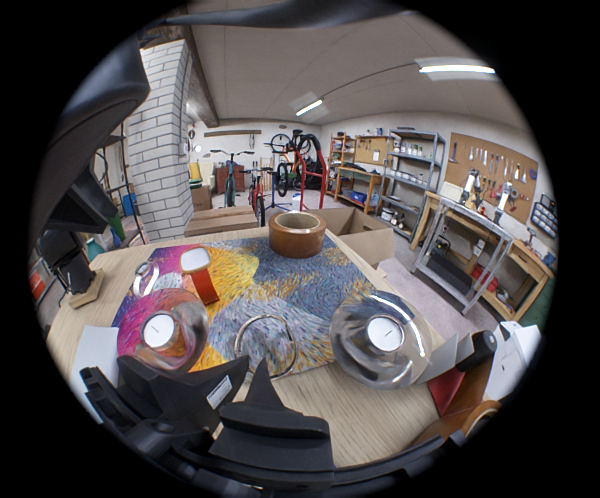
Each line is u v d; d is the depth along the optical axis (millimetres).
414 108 1407
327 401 84
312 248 254
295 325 152
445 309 929
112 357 55
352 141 3250
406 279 1334
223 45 541
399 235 2264
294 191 4479
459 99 552
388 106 1728
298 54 824
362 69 921
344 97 1860
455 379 61
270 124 3815
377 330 116
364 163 3111
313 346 131
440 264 1144
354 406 76
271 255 263
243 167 3885
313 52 769
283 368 110
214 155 3755
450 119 1014
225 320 149
